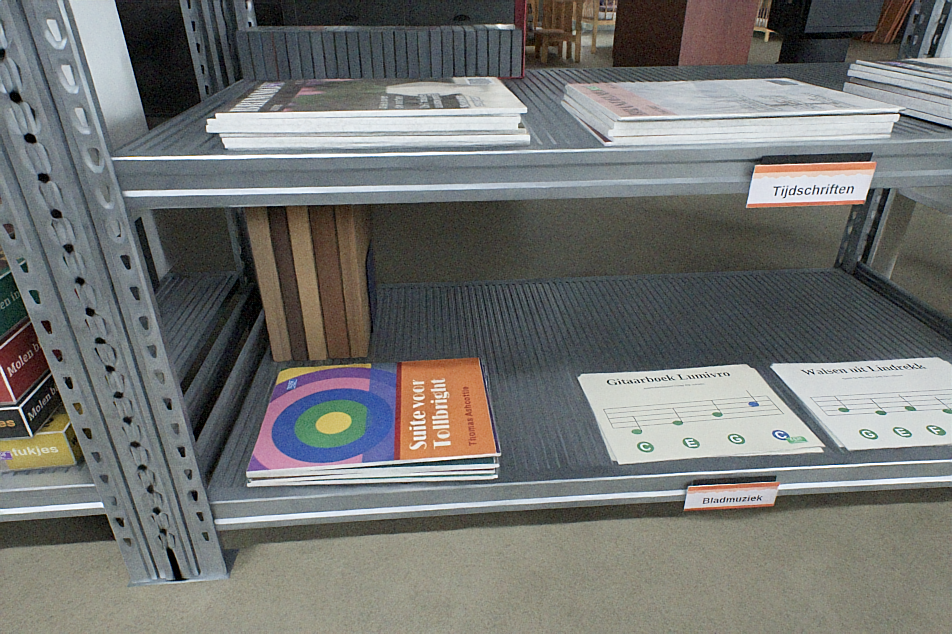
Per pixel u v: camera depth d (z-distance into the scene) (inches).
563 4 230.29
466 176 23.21
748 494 31.87
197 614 29.58
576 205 82.76
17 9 19.40
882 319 45.06
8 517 28.74
